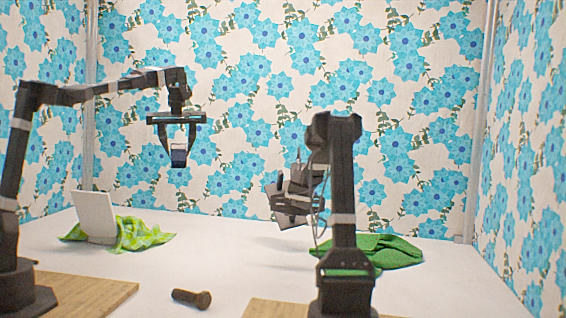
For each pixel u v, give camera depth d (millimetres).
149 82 1134
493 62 1639
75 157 1852
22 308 924
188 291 1062
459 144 1720
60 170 1762
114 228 1390
